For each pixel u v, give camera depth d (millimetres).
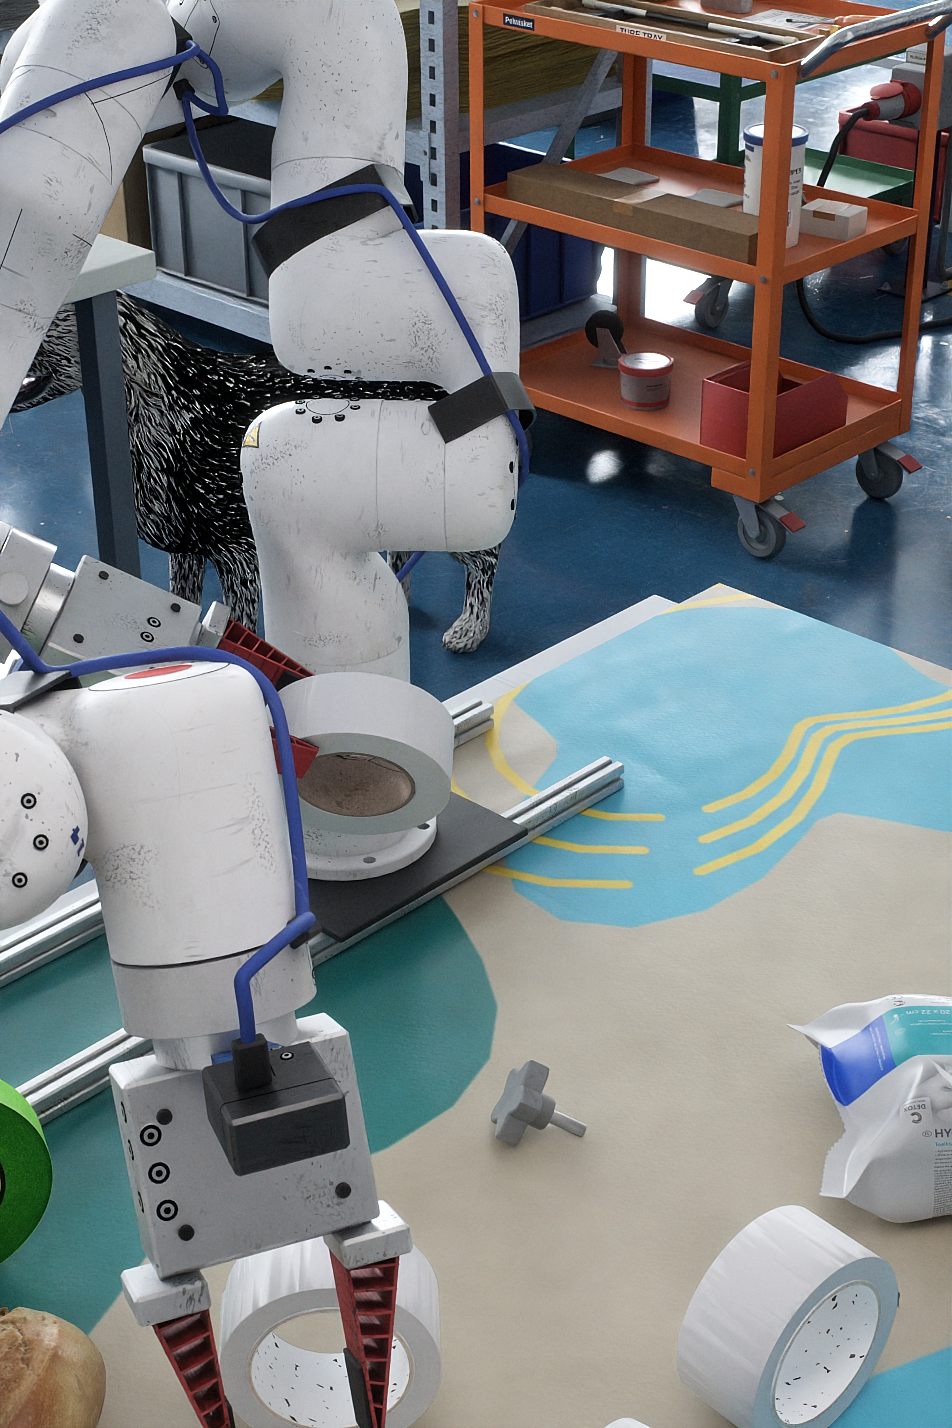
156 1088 859
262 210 4763
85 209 1338
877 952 1493
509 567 4086
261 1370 1123
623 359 4285
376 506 1405
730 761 1710
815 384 4073
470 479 1398
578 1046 1409
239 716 843
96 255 2908
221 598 3986
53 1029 1429
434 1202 1285
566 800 1628
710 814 1645
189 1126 864
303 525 1414
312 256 1414
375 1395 914
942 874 1574
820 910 1536
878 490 4317
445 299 1398
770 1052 1402
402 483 1400
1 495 4385
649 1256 1246
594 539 4186
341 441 1403
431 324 1407
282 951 855
